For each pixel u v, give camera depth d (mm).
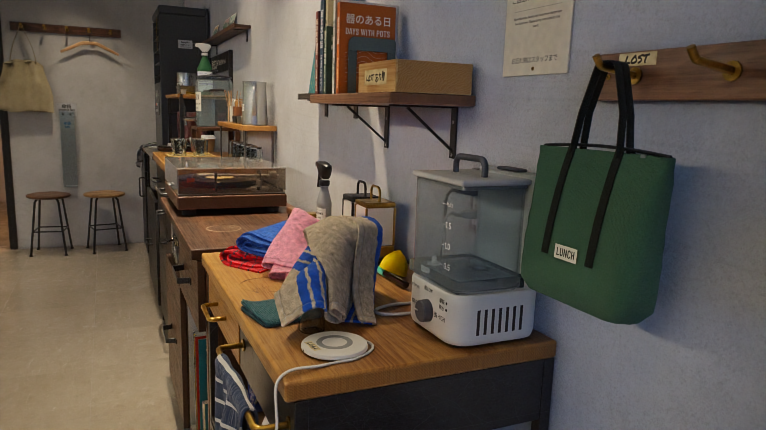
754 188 635
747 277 646
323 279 904
